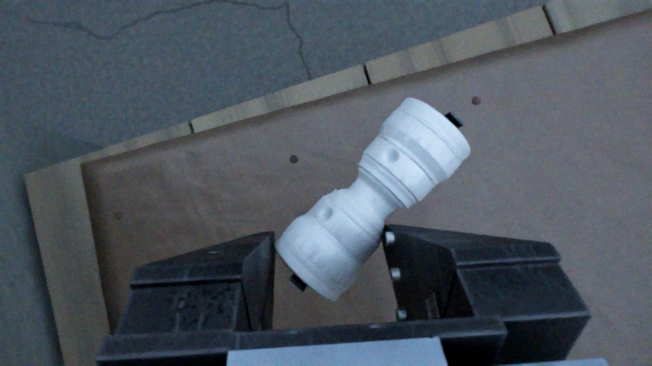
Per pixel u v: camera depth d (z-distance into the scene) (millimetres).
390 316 312
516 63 324
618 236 305
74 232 339
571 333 92
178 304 92
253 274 115
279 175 329
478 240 113
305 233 170
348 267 170
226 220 329
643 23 321
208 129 339
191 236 330
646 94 315
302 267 167
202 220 330
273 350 79
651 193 307
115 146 344
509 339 92
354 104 331
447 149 168
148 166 339
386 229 182
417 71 331
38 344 326
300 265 167
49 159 405
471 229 314
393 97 329
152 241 332
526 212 312
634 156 311
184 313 90
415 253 134
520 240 109
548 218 311
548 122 318
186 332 82
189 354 79
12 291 317
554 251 99
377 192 174
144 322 88
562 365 81
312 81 337
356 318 314
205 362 80
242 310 96
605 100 317
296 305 317
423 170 170
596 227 307
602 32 323
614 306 300
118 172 341
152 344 80
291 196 327
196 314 89
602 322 300
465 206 316
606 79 318
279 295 319
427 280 122
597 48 321
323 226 171
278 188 328
